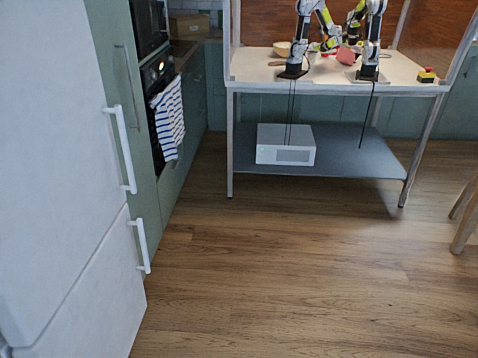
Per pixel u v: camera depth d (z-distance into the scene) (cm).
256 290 182.5
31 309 82.6
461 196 226.0
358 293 182.4
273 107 329.6
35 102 78.9
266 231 222.3
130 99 144.0
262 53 266.1
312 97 321.6
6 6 71.8
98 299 115.5
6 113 71.0
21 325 80.9
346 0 264.5
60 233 91.0
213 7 342.3
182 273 191.7
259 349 155.4
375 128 309.0
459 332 166.9
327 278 190.4
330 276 191.6
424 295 182.8
